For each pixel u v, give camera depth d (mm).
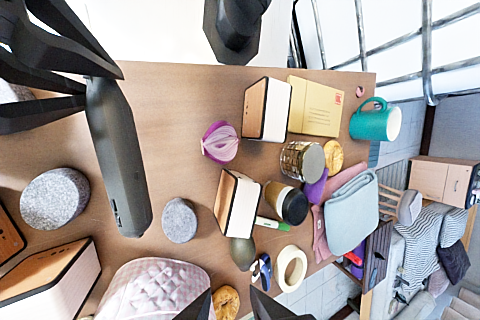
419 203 1505
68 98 133
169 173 292
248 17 383
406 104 1974
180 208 278
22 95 191
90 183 247
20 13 73
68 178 213
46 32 82
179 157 295
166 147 283
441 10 533
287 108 267
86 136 237
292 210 286
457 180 1809
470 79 547
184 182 305
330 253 504
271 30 506
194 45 424
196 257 337
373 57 743
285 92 260
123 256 280
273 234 415
